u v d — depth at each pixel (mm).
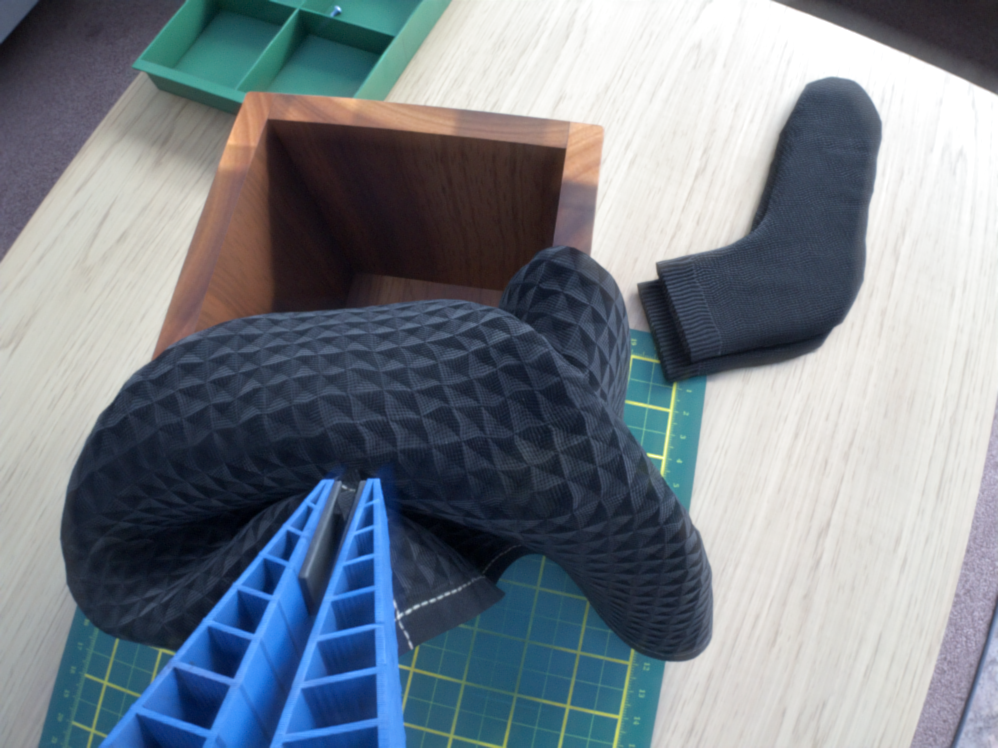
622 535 163
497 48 373
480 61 370
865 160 326
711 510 285
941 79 361
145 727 85
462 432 151
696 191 338
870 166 325
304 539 123
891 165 341
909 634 264
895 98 357
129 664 267
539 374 151
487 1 386
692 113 354
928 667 259
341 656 100
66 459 301
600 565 175
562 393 149
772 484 288
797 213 316
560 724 256
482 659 266
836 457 291
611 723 256
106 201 349
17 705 264
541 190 213
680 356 298
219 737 80
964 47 1166
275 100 197
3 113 1183
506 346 158
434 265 290
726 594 274
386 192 231
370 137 197
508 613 272
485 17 382
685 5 382
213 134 360
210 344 163
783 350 301
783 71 364
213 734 80
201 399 155
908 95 357
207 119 364
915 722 252
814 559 277
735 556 279
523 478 149
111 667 267
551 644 267
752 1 383
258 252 205
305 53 375
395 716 93
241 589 109
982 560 857
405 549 152
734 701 259
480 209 232
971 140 346
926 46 1166
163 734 84
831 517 282
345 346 164
